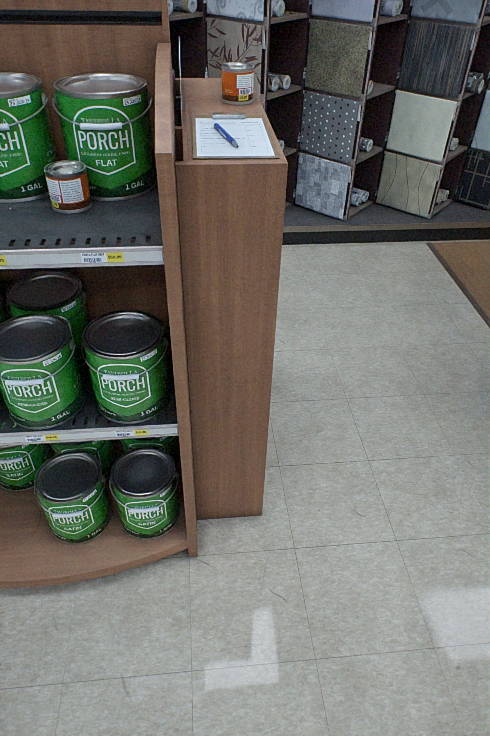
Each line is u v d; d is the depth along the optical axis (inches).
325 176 113.25
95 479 54.69
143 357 42.97
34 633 53.67
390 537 62.82
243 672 51.32
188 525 56.07
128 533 58.33
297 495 67.08
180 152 44.26
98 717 48.21
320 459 71.59
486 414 78.77
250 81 47.97
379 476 69.63
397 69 105.94
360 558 60.68
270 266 42.76
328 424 76.54
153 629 54.21
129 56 41.55
